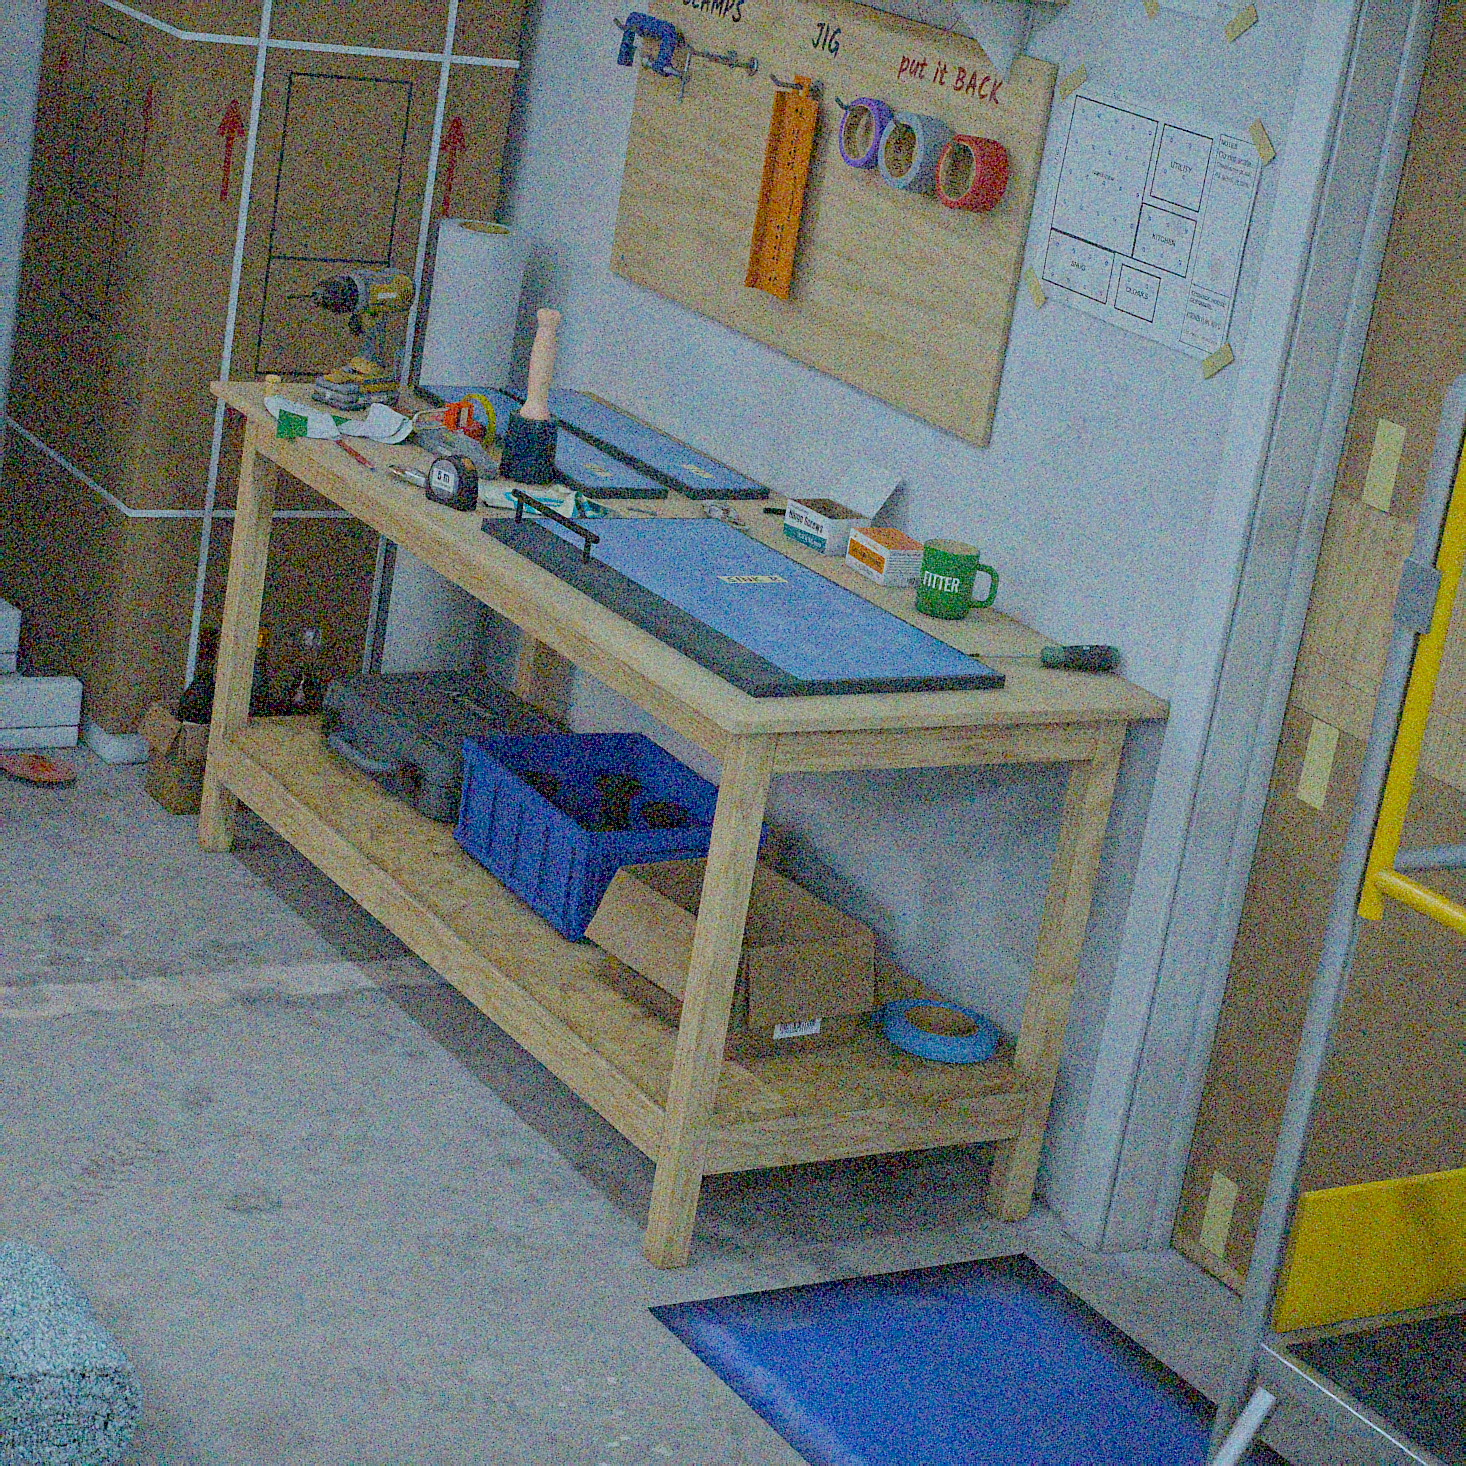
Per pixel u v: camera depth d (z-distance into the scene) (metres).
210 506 5.805
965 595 4.723
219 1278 4.198
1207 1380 4.367
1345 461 4.377
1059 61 4.677
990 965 4.869
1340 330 4.328
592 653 4.503
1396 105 4.237
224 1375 3.975
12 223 6.120
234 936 5.249
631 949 4.635
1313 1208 3.352
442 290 5.730
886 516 5.052
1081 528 4.666
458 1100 4.809
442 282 5.728
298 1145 4.588
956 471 4.903
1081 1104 4.704
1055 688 4.487
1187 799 4.476
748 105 5.302
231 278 5.689
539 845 4.921
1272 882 4.517
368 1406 3.961
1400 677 3.156
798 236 5.196
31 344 6.092
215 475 5.790
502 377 5.793
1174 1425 4.229
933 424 4.946
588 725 5.803
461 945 4.835
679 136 5.474
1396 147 4.257
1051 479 4.719
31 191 6.070
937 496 4.943
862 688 4.315
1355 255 4.298
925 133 4.814
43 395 6.051
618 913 4.680
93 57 5.814
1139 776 4.578
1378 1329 3.428
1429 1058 4.281
